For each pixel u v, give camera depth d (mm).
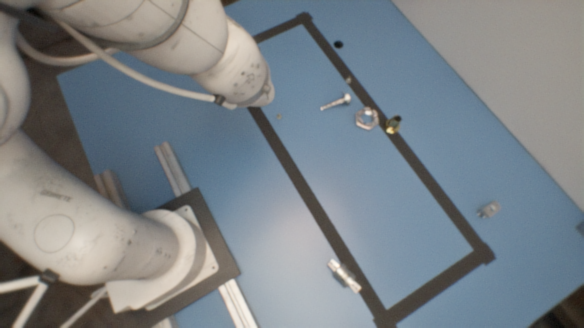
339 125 643
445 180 604
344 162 615
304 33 727
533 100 567
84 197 277
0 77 125
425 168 612
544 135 580
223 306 522
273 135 633
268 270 542
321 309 522
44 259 248
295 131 637
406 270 545
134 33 178
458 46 655
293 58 701
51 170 288
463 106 663
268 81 383
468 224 574
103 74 680
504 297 532
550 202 591
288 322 514
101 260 261
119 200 552
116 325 1227
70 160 1467
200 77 300
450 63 695
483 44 602
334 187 597
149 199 584
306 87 675
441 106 662
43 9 145
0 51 123
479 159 620
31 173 274
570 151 552
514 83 584
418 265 548
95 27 164
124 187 592
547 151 590
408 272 544
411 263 549
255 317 516
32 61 1661
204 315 517
